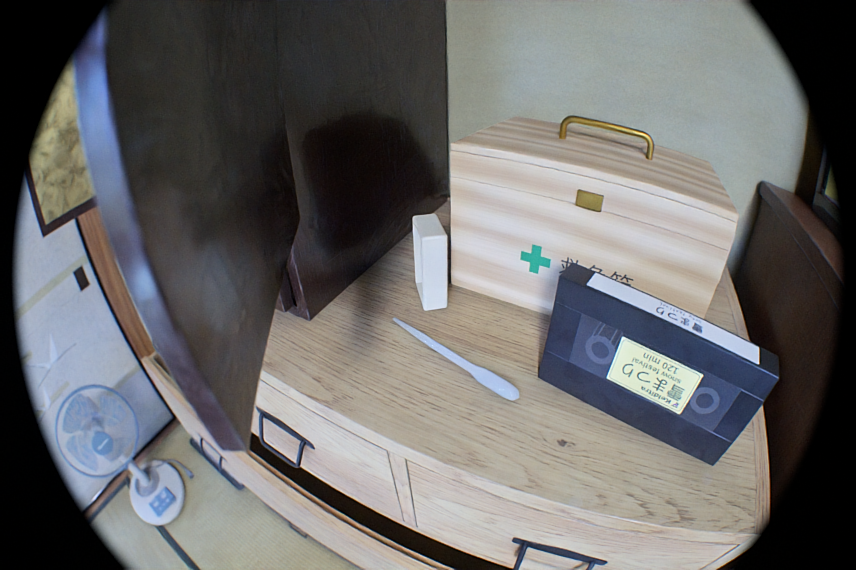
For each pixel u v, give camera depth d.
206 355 0.119
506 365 0.340
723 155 0.408
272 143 0.240
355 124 0.386
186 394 0.116
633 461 0.240
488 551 0.332
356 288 0.449
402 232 0.539
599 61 0.445
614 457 0.247
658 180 0.284
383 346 0.367
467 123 0.599
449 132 0.623
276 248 0.240
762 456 0.203
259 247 0.202
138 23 0.065
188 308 0.110
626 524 0.202
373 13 0.350
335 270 0.420
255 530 1.015
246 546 0.953
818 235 0.230
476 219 0.389
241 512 1.068
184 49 0.099
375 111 0.411
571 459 0.252
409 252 0.514
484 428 0.284
